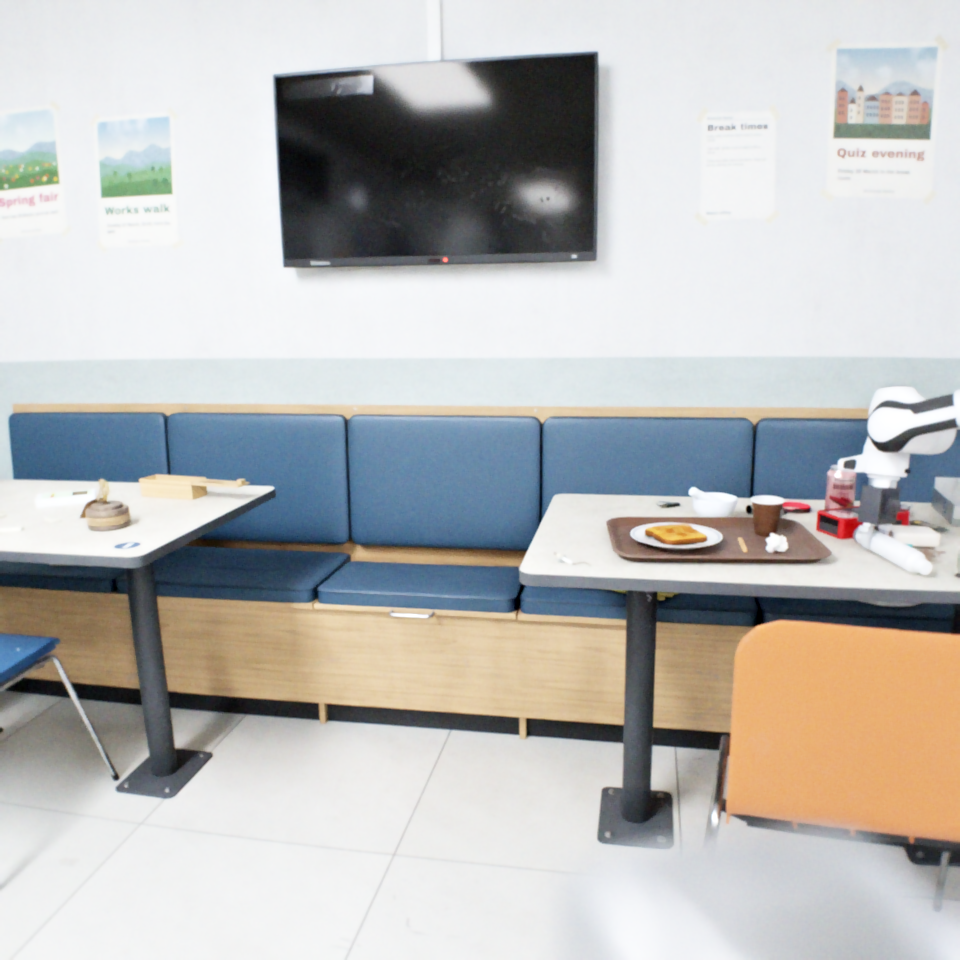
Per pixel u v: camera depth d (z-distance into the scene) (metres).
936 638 1.088
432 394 2.698
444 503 2.705
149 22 2.577
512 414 2.655
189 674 2.590
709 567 1.629
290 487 2.790
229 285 2.734
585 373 2.597
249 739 2.483
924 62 2.230
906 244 2.351
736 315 2.480
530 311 2.583
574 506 2.133
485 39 2.422
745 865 0.189
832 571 1.594
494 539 2.694
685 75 2.352
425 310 2.639
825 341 2.453
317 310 2.701
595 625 2.318
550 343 2.595
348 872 1.889
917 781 1.183
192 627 2.548
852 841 0.207
